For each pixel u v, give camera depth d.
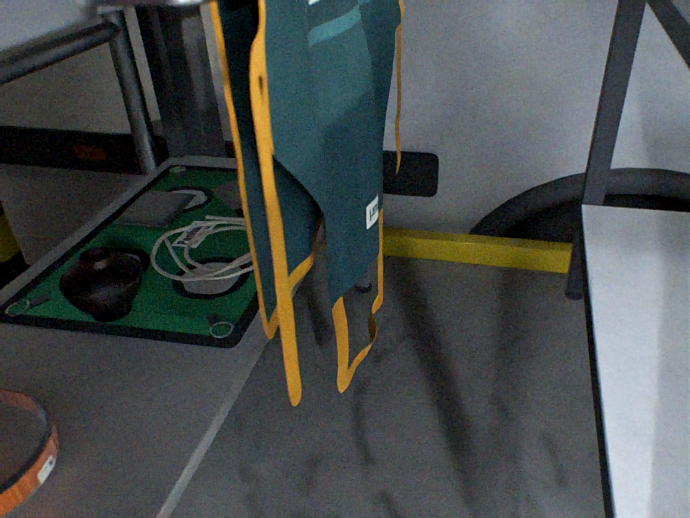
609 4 1.176
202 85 1.284
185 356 0.760
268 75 0.482
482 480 0.942
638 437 0.715
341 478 0.954
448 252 1.441
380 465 0.971
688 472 0.675
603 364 0.817
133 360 0.758
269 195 0.492
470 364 1.157
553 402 1.070
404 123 1.398
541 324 1.249
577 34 1.215
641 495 0.652
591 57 1.231
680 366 0.810
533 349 1.186
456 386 1.110
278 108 0.506
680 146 1.281
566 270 1.391
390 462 0.975
